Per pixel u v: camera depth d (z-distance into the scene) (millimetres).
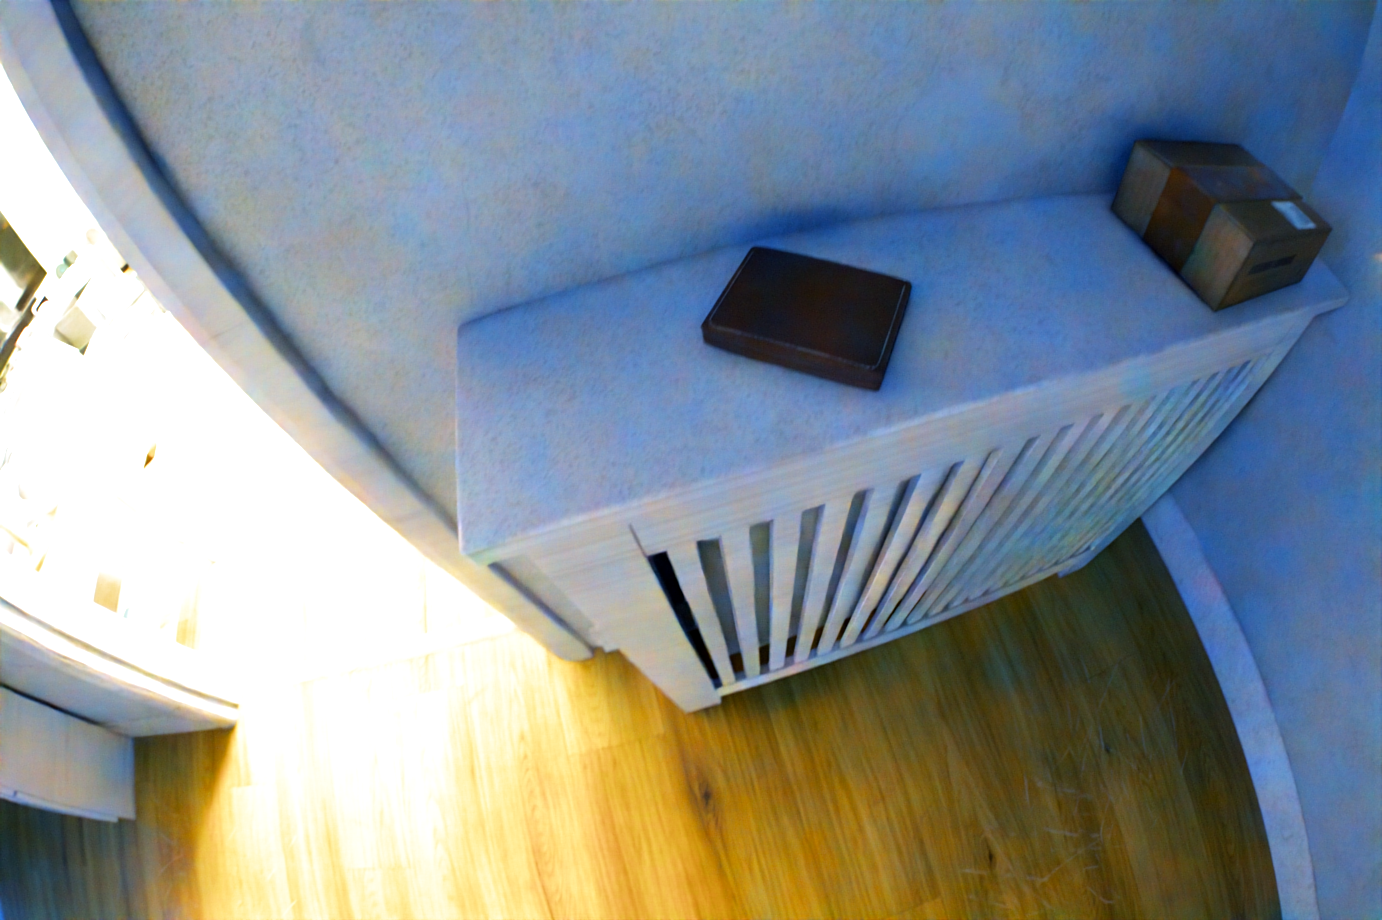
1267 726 688
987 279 354
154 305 2301
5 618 456
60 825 830
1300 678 617
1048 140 358
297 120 226
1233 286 296
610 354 351
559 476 309
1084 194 407
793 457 300
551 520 296
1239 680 781
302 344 353
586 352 355
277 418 383
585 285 390
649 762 964
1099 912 679
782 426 309
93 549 834
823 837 860
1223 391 491
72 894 698
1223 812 702
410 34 213
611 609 466
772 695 1004
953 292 350
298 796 953
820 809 886
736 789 923
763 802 906
